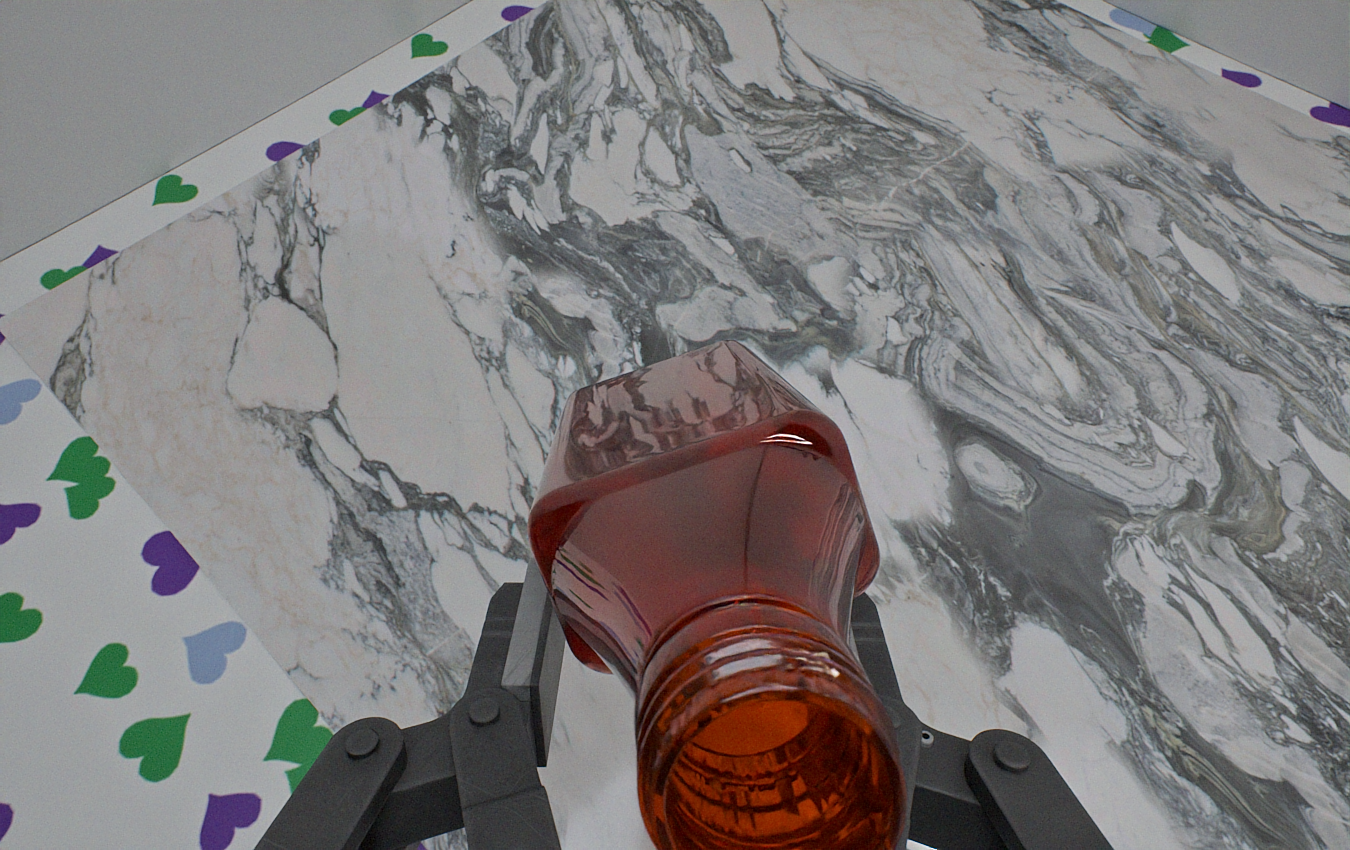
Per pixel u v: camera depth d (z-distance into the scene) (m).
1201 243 0.645
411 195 0.690
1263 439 0.566
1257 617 0.510
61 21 0.598
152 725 0.497
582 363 0.608
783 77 0.747
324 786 0.139
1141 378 0.590
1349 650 0.500
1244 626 0.508
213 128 0.713
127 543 0.552
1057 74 0.738
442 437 0.581
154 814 0.475
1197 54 0.747
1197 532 0.536
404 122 0.730
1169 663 0.498
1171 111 0.712
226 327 0.629
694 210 0.676
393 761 0.142
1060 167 0.687
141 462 0.577
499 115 0.733
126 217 0.686
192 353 0.619
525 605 0.173
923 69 0.746
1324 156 0.683
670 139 0.715
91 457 0.582
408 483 0.564
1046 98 0.724
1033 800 0.136
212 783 0.481
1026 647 0.503
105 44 0.624
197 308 0.638
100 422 0.592
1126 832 0.457
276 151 0.719
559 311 0.631
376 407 0.593
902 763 0.141
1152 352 0.600
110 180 0.683
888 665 0.165
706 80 0.748
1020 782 0.139
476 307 0.634
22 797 0.481
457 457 0.573
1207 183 0.674
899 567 0.528
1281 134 0.696
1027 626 0.509
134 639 0.521
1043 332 0.611
